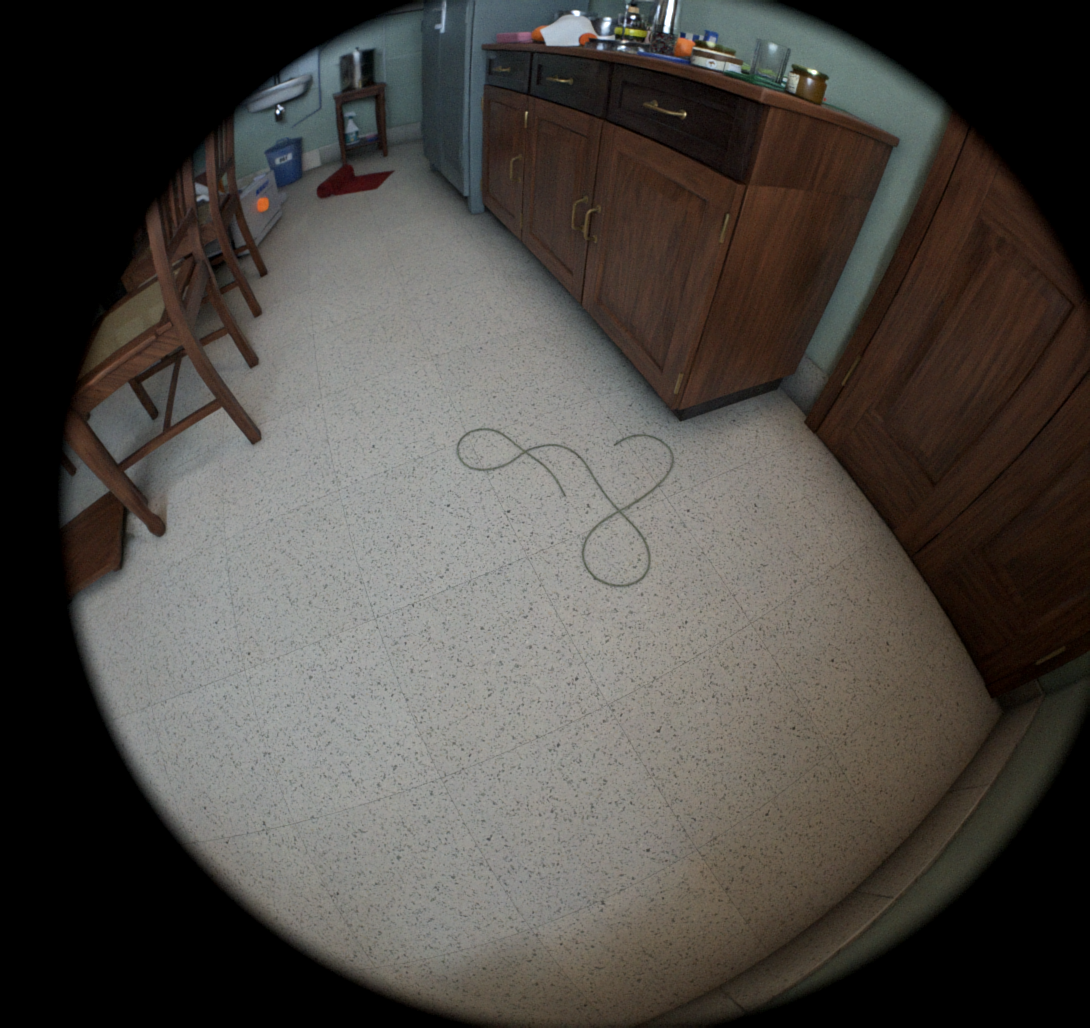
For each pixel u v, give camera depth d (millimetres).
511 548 983
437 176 2105
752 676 882
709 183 689
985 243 571
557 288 1495
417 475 1053
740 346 1027
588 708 826
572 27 795
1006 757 633
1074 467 560
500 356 1286
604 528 1030
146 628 739
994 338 652
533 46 850
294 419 1109
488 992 481
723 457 1169
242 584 854
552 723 804
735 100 533
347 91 1823
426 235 1675
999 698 851
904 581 1029
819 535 1076
